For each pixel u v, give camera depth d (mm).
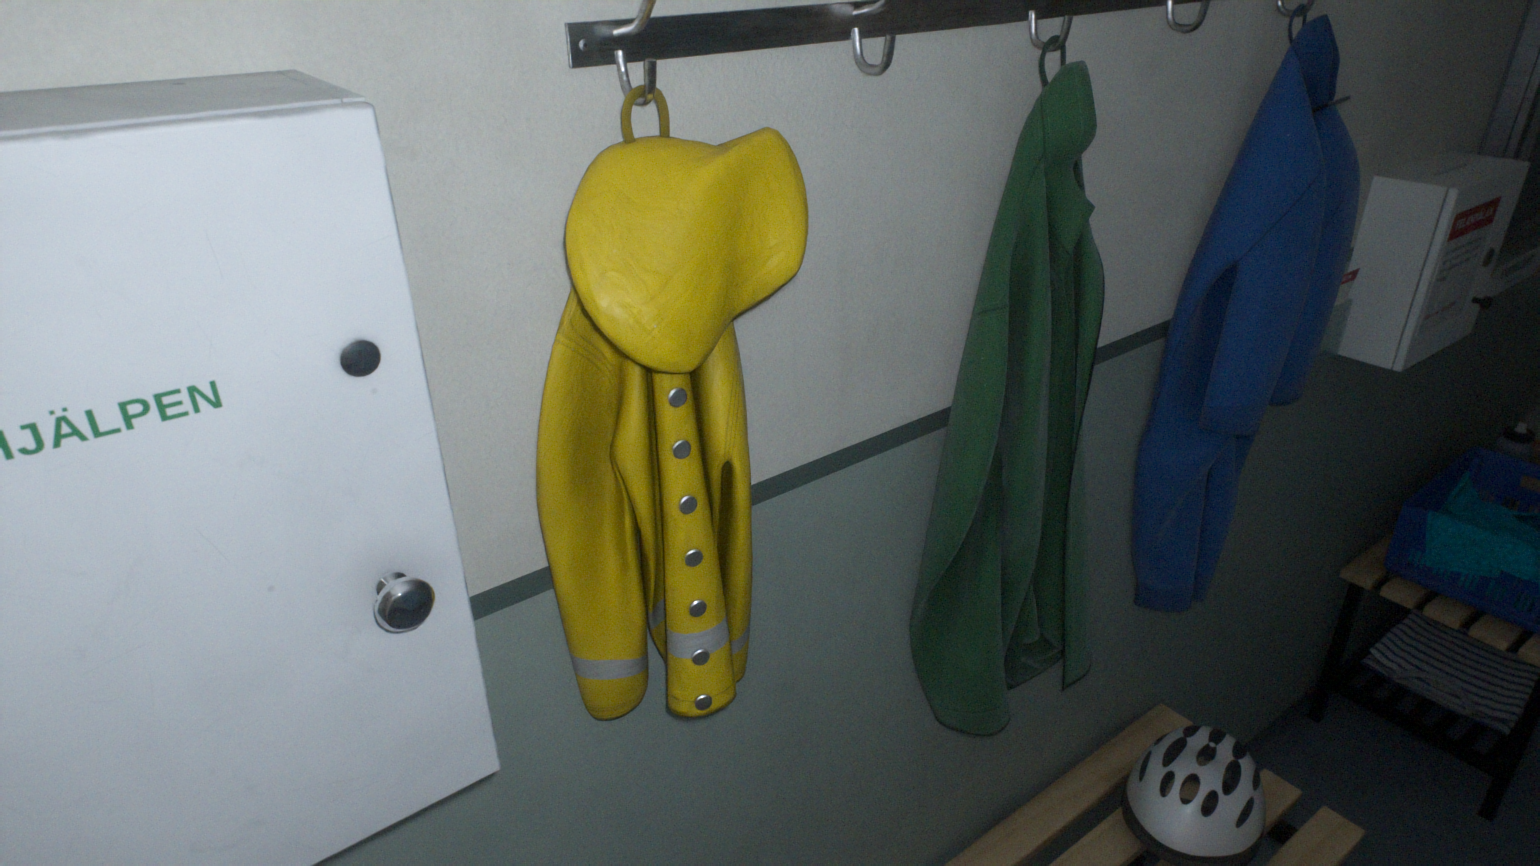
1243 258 1256
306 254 500
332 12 602
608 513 853
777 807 1199
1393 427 2075
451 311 716
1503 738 2142
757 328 901
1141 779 1541
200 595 530
